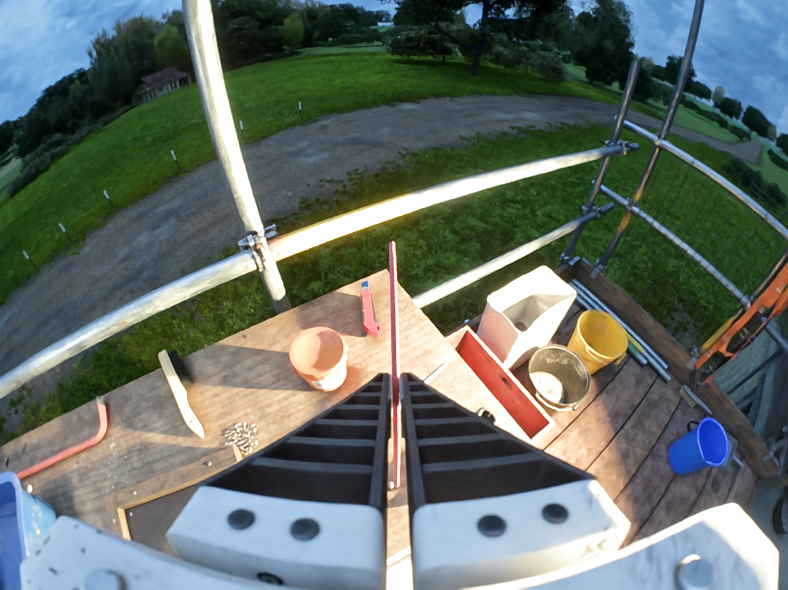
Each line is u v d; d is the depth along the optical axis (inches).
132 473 17.42
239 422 21.98
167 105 931.16
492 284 212.65
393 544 16.46
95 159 515.87
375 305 30.59
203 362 25.53
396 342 4.47
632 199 56.36
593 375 60.16
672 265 235.16
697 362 47.92
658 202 325.57
